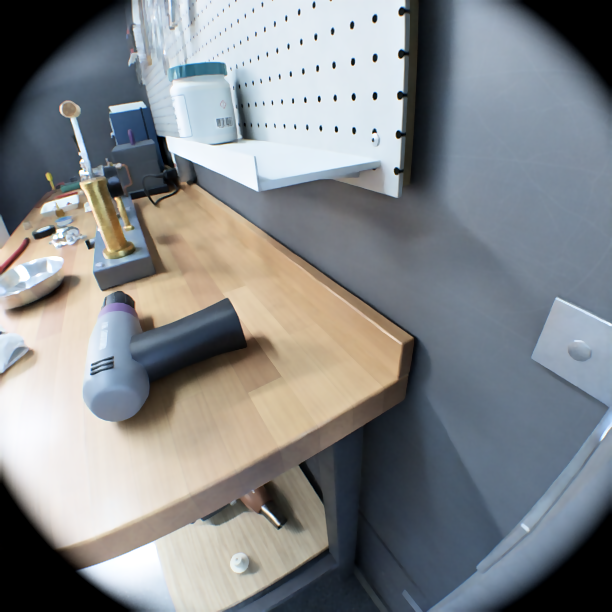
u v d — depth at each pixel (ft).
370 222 1.023
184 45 1.831
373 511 1.957
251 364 1.175
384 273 1.050
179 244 2.227
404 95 0.651
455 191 0.716
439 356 0.955
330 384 1.072
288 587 2.236
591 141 0.446
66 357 1.257
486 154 0.619
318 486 3.055
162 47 1.801
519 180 0.580
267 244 1.733
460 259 0.771
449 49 0.592
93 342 1.032
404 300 1.009
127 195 3.143
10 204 4.799
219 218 2.505
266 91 1.148
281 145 1.138
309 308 1.459
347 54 0.737
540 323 0.640
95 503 0.748
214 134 1.300
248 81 1.246
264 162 0.844
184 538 2.511
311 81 0.898
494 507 0.941
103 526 0.698
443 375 0.968
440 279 0.850
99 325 1.102
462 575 1.244
